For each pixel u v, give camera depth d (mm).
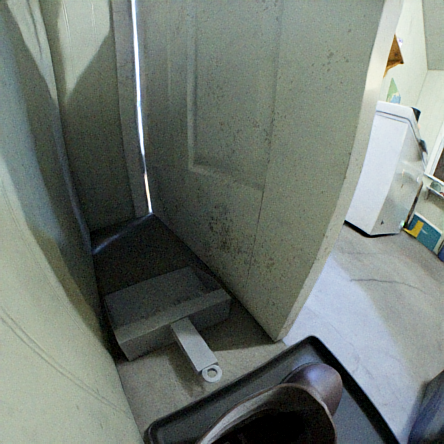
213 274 473
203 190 332
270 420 240
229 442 215
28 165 98
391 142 302
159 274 468
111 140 434
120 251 558
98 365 217
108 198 624
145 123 392
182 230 527
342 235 736
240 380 282
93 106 274
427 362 314
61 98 179
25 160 88
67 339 150
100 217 669
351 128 68
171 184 452
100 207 636
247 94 117
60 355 124
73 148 381
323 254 192
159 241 588
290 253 223
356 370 313
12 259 82
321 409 112
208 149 254
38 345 96
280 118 115
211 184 299
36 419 67
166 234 622
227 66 88
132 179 602
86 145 400
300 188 160
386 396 275
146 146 481
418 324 398
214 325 374
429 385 261
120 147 475
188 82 154
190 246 523
